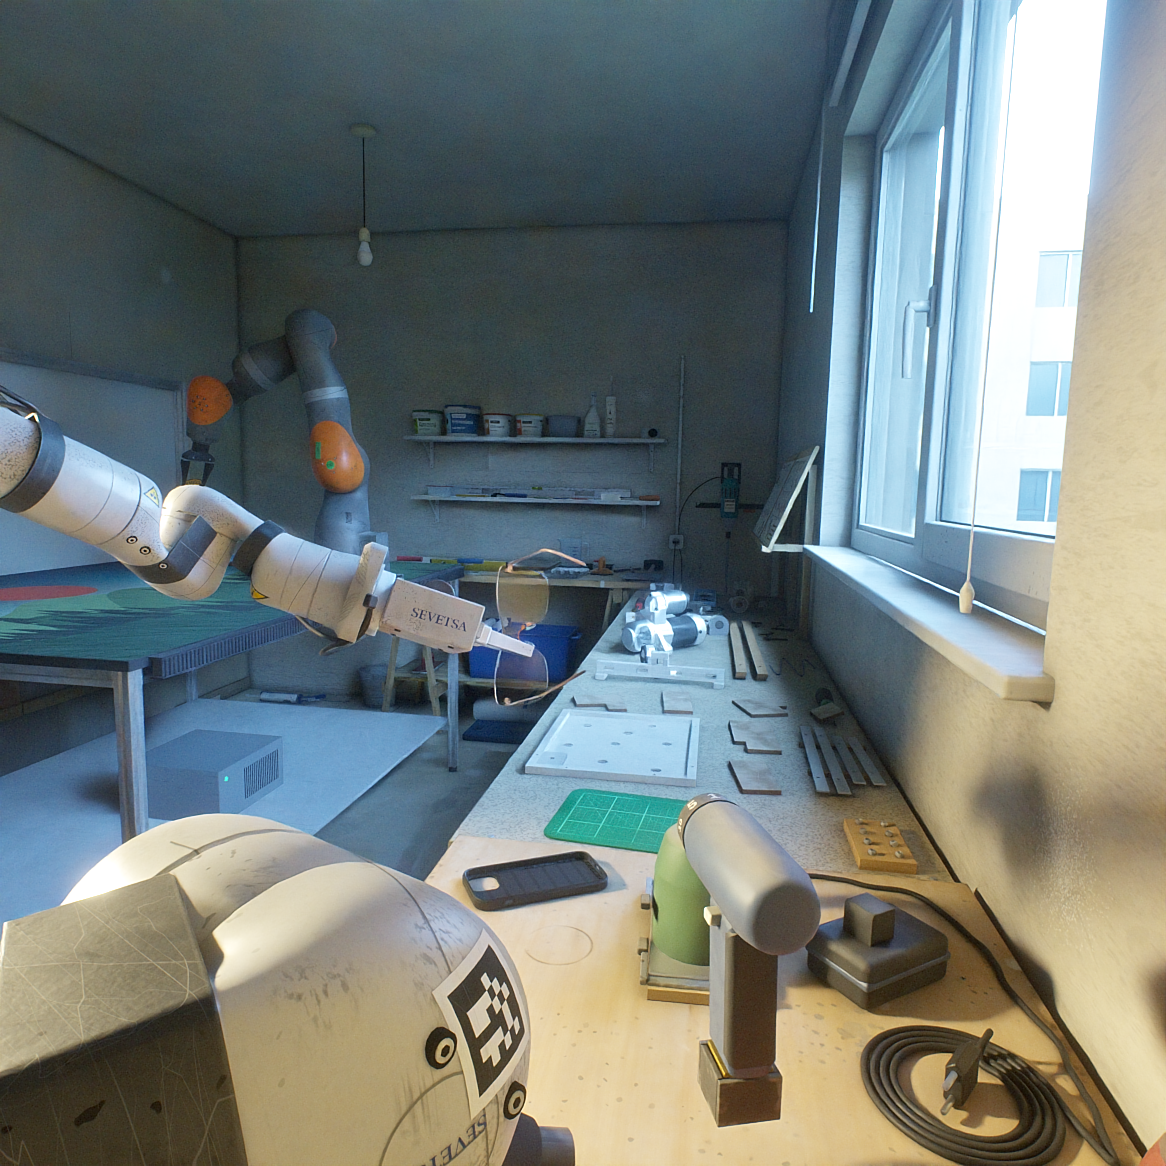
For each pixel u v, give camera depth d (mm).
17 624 1809
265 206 3866
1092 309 674
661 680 1883
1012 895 793
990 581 1074
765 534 2646
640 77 2568
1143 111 605
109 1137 101
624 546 4218
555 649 3879
